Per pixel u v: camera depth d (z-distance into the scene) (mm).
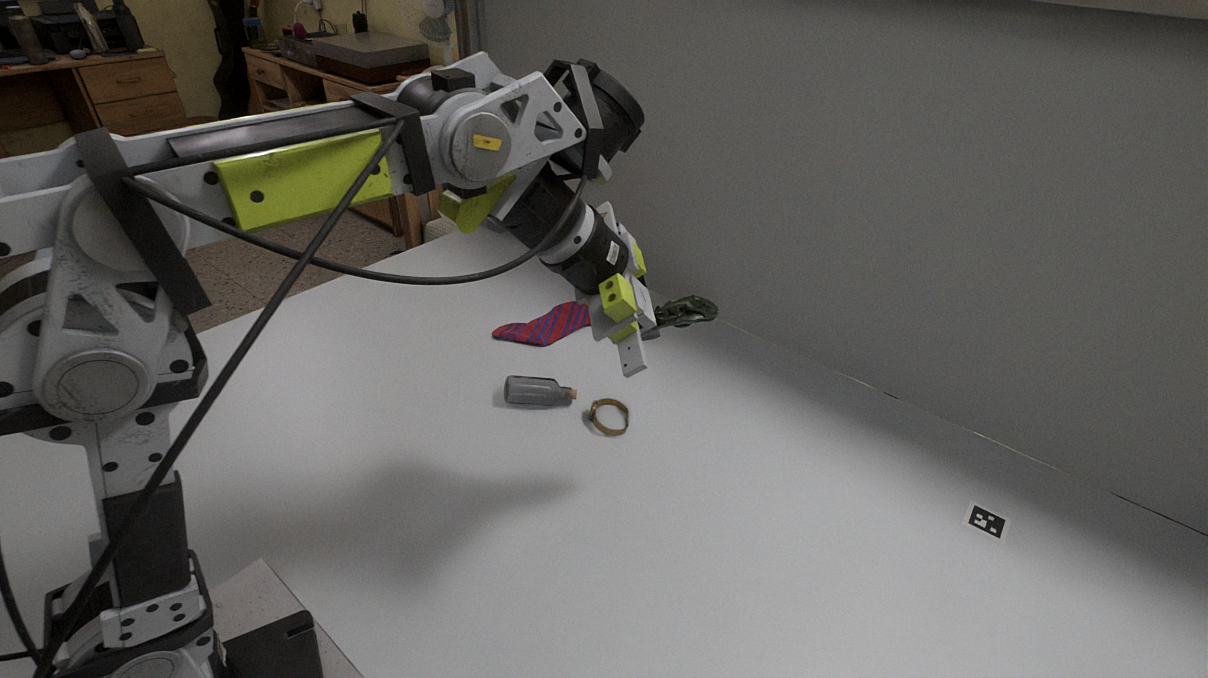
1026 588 658
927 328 835
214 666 475
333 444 792
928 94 713
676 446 812
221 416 825
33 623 586
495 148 377
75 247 270
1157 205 624
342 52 2814
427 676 561
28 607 598
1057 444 791
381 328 1006
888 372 902
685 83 909
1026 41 635
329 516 700
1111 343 703
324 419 828
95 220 267
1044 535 717
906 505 746
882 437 841
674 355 976
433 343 978
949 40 677
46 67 2843
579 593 635
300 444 789
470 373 920
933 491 765
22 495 707
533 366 940
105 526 345
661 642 596
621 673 570
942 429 859
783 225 907
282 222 325
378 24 3140
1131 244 652
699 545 688
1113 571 680
